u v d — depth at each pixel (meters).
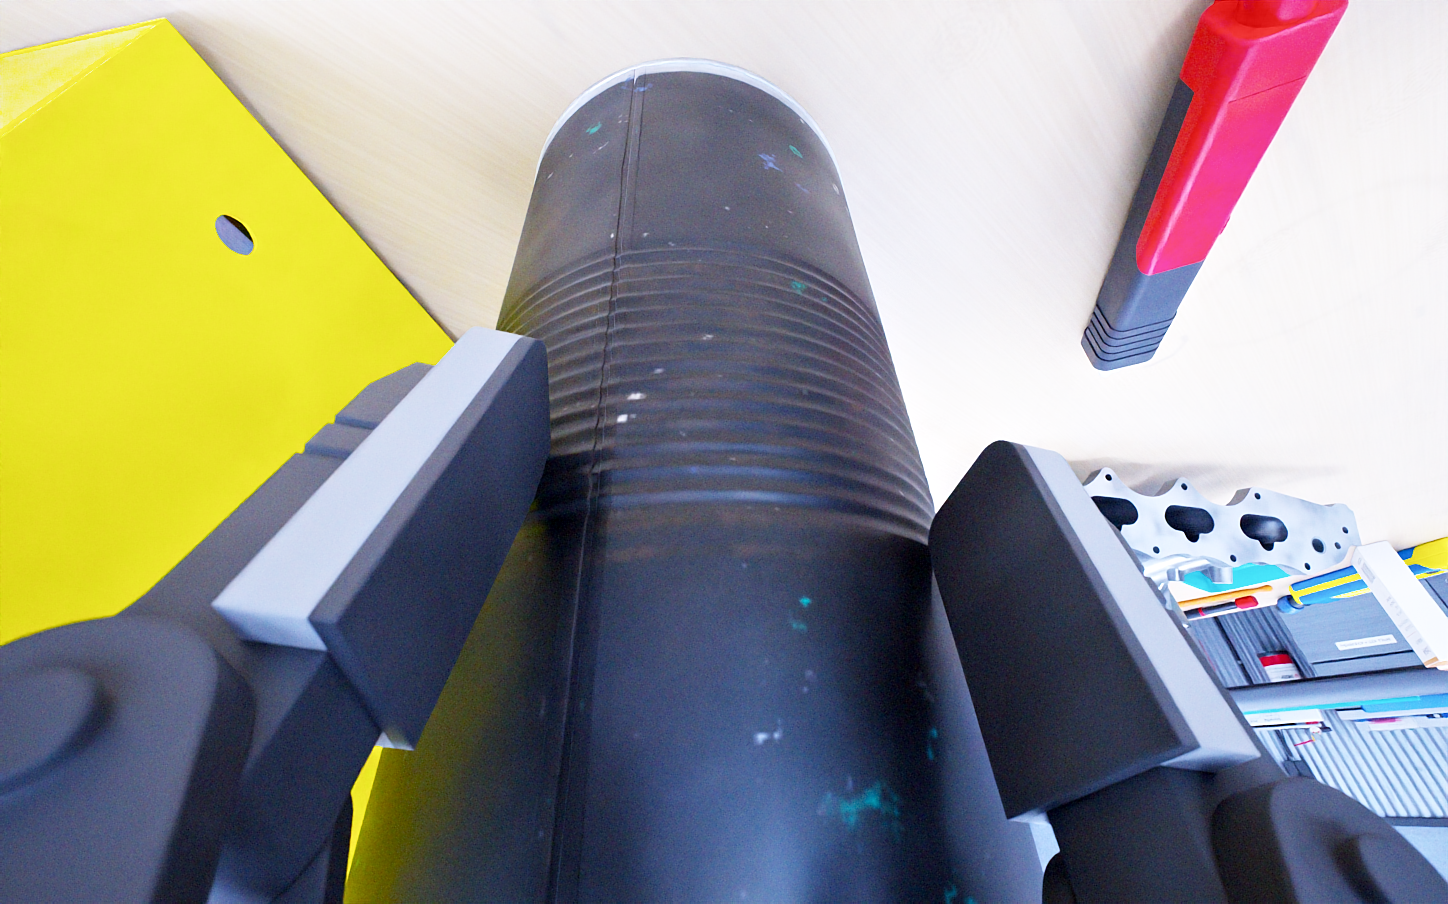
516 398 0.052
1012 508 0.059
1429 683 0.776
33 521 0.083
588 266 0.088
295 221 0.135
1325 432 0.307
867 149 0.148
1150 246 0.158
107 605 0.091
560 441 0.070
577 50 0.123
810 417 0.074
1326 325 0.225
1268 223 0.178
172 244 0.107
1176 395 0.264
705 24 0.121
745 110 0.118
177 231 0.108
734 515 0.061
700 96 0.117
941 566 0.071
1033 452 0.061
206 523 0.108
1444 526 0.472
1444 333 0.234
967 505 0.068
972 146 0.149
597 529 0.060
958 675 0.065
